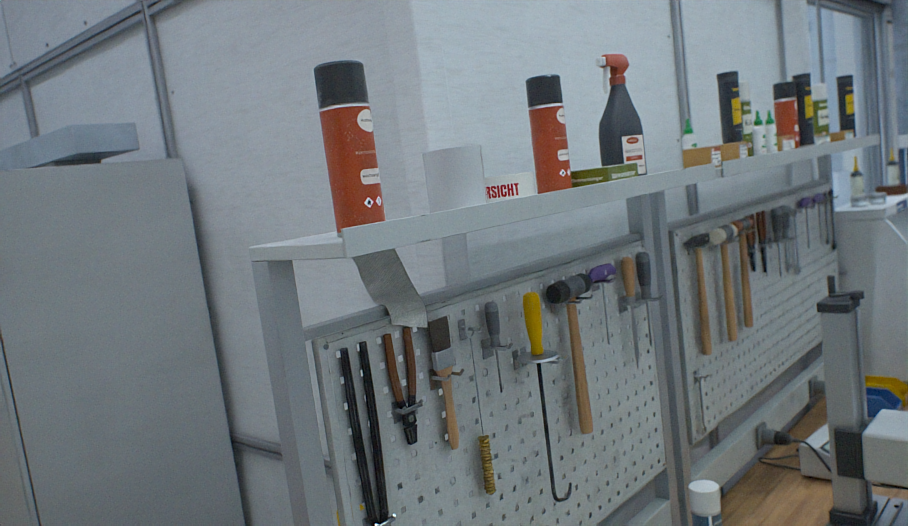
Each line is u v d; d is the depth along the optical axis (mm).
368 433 1084
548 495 1416
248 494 2128
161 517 1918
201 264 2074
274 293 975
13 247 1670
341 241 864
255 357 1971
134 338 1872
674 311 1830
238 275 1955
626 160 1529
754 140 1958
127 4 2097
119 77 2200
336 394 1041
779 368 2350
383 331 1108
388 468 1112
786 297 2405
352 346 1064
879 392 2619
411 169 1326
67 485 1749
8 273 1662
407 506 1141
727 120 1947
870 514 1838
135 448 1870
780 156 1928
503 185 1192
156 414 1912
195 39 1893
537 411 1393
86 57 2321
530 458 1375
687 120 1887
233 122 1845
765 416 2273
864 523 1813
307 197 1700
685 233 1866
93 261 1800
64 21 2386
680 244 1844
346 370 1040
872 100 3868
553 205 1167
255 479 2086
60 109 2521
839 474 1831
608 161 1532
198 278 2003
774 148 2056
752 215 2172
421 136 1296
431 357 1184
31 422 1693
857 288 2867
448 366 1184
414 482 1152
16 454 1672
